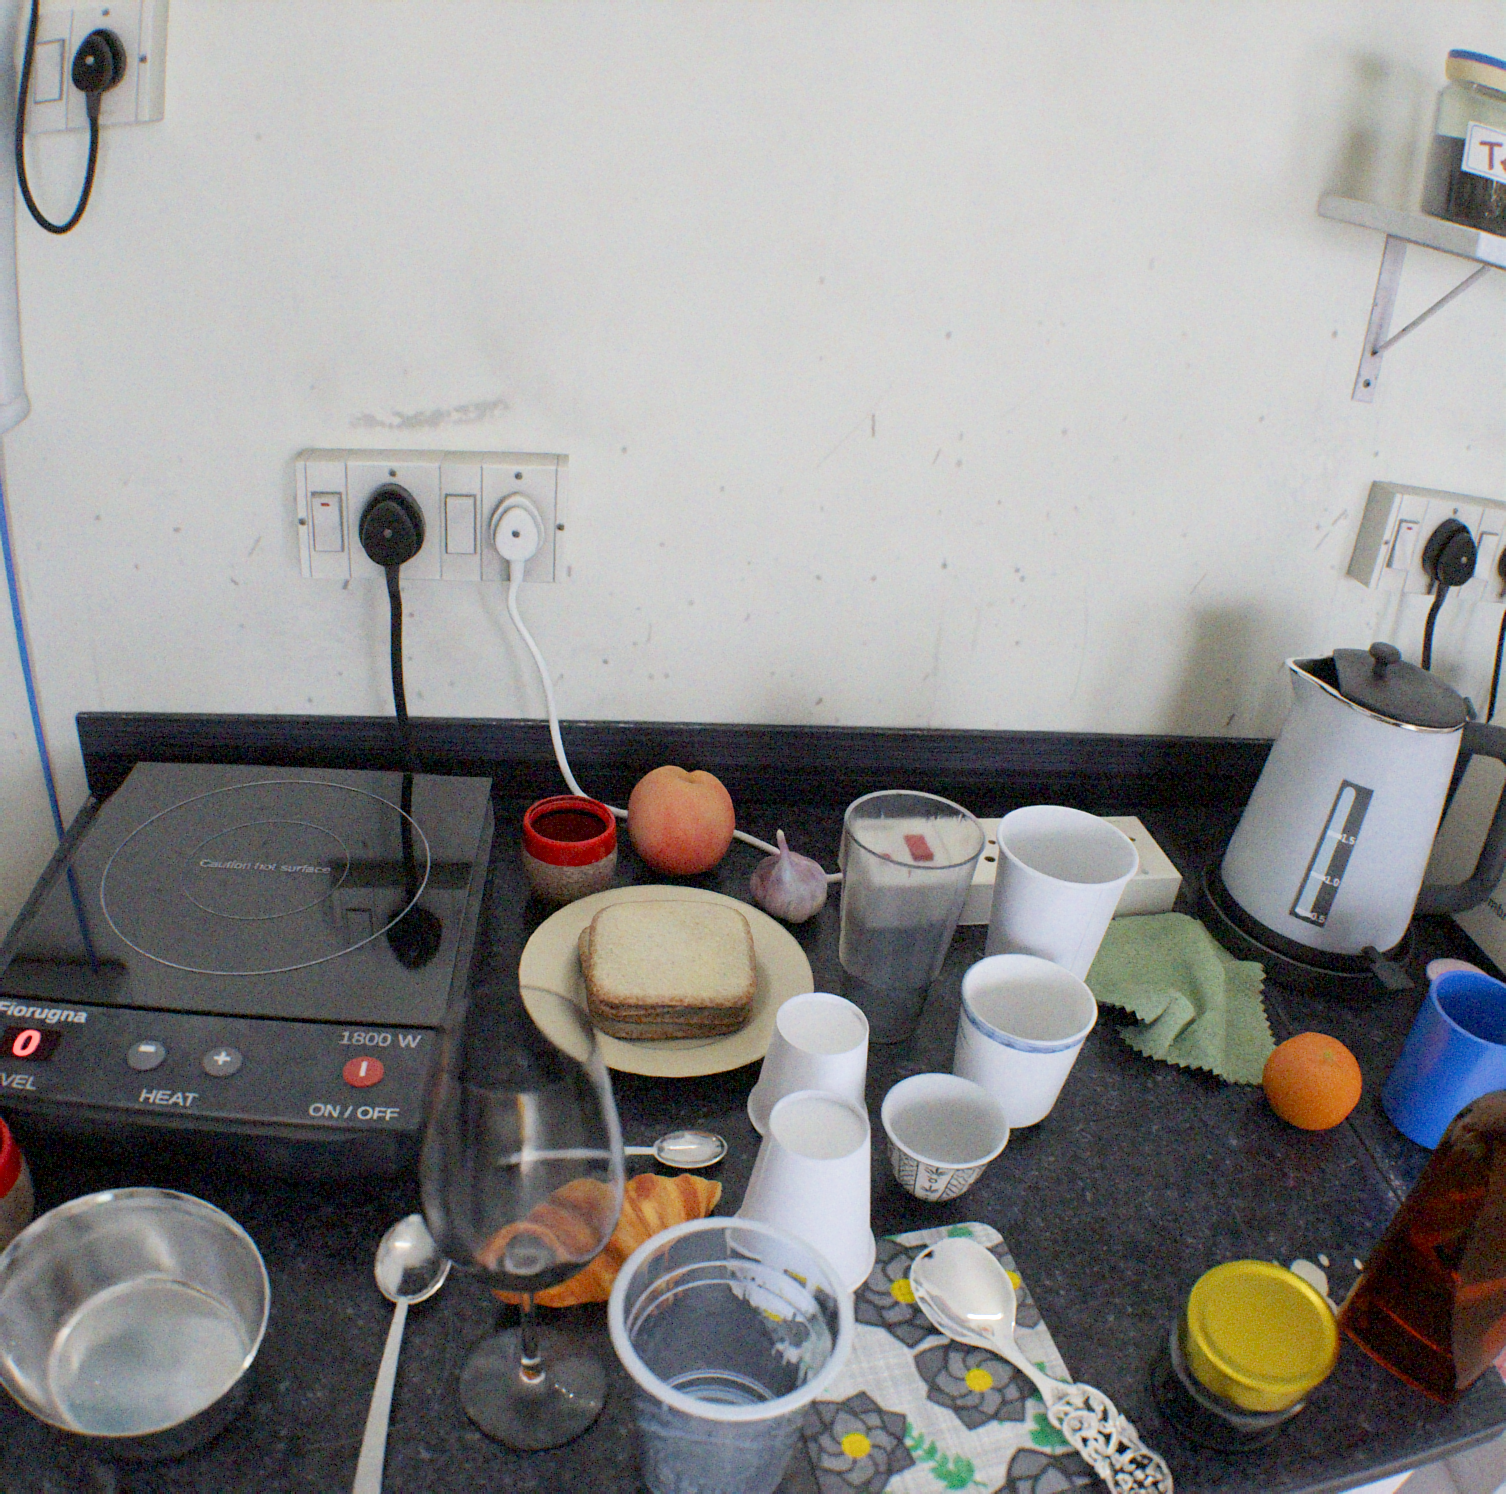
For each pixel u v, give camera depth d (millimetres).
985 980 707
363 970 674
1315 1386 481
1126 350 852
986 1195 653
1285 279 836
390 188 731
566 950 784
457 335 788
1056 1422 512
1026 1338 567
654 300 795
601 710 948
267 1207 590
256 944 682
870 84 737
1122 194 792
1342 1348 563
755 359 825
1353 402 893
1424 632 956
